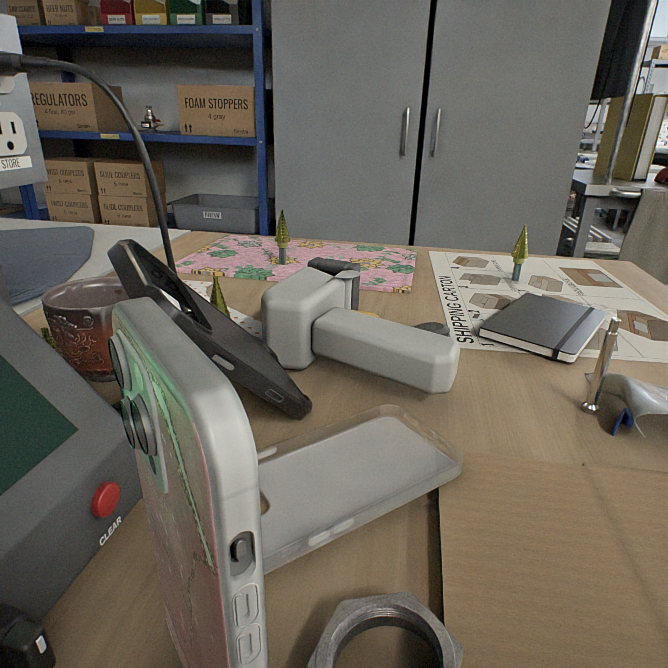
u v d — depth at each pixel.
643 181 1.908
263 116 2.014
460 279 0.645
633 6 1.699
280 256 0.662
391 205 1.959
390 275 0.640
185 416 0.087
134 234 0.823
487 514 0.252
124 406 0.130
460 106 1.773
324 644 0.181
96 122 2.181
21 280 0.576
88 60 2.489
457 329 0.491
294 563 0.230
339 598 0.213
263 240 0.794
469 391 0.381
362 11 1.699
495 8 1.633
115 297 0.401
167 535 0.136
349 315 0.389
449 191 1.901
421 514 0.261
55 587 0.197
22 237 0.765
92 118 2.176
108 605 0.207
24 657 0.151
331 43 1.756
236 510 0.089
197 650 0.139
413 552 0.238
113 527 0.232
